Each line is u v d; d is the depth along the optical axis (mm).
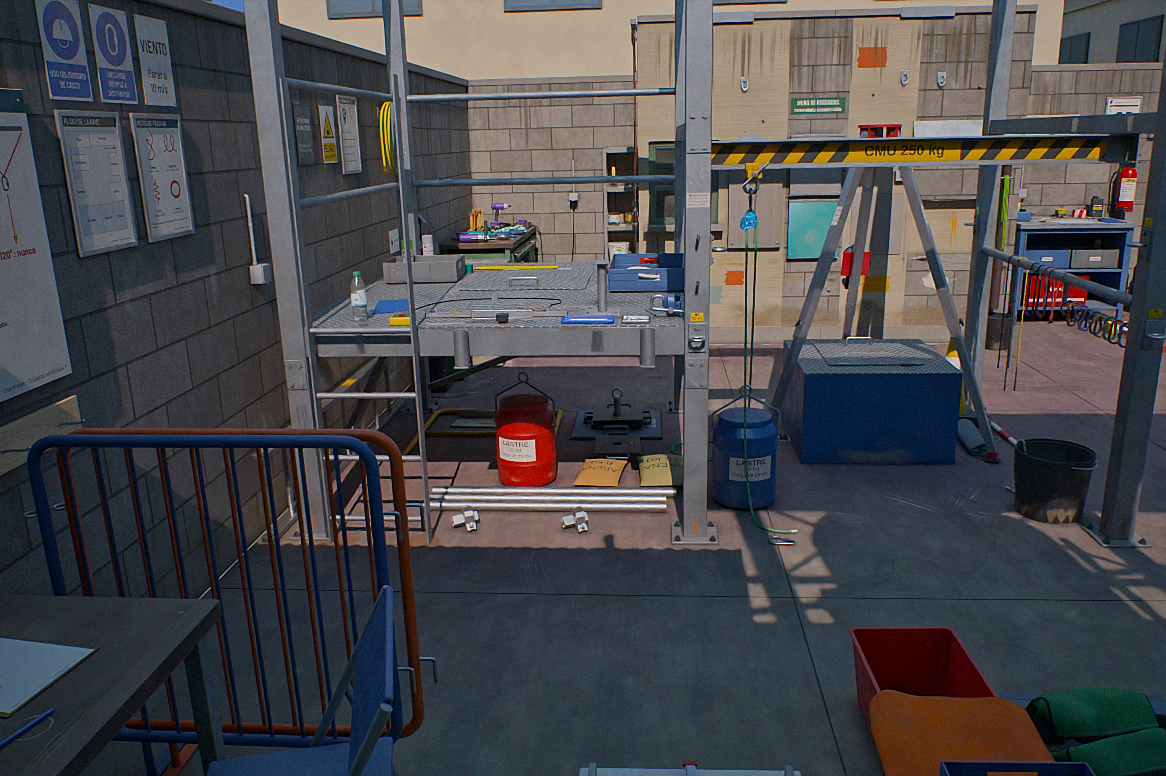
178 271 3335
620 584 3515
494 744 2596
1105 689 2549
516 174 8625
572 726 2669
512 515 4188
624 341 3684
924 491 4344
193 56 3439
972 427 5089
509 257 7379
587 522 4091
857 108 6922
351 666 1880
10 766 1426
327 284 4864
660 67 6948
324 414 4628
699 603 3357
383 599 1819
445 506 4237
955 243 7240
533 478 4470
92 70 2813
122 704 1586
